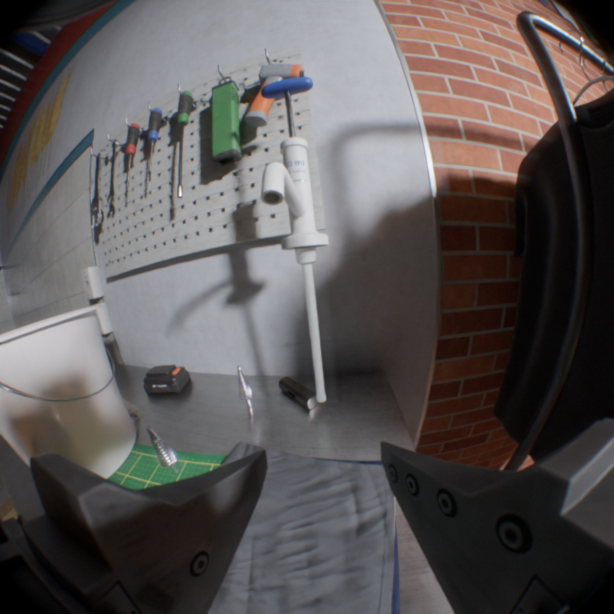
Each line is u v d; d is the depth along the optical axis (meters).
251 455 0.072
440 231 0.369
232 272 0.454
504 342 0.405
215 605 0.061
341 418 0.329
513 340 0.342
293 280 0.441
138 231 0.426
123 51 0.264
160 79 0.320
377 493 0.182
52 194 0.474
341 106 0.322
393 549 0.113
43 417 0.114
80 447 0.150
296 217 0.258
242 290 0.463
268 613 0.062
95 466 0.161
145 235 0.460
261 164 0.353
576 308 0.124
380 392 0.383
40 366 0.122
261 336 0.487
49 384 0.130
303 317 0.460
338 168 0.365
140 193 0.398
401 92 0.290
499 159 0.293
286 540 0.137
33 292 0.685
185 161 0.365
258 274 0.448
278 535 0.143
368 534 0.135
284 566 0.109
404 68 0.264
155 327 0.535
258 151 0.346
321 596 0.078
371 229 0.391
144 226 0.420
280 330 0.476
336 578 0.095
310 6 0.217
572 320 0.130
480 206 0.336
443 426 0.495
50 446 0.113
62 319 0.153
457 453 0.521
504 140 0.274
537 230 0.247
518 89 0.206
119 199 0.409
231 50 0.287
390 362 0.461
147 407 0.369
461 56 0.216
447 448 0.518
